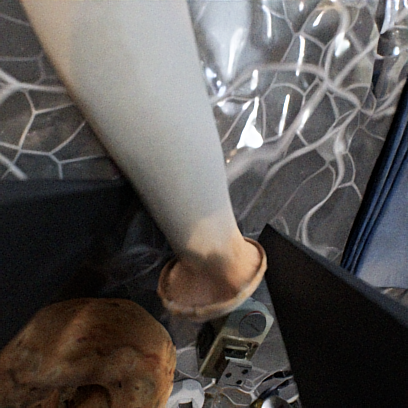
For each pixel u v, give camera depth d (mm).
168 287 64
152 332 80
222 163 54
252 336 96
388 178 98
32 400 73
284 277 56
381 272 113
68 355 62
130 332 74
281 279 57
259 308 97
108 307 79
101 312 75
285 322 52
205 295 53
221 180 53
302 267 51
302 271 51
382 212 99
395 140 96
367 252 104
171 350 82
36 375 60
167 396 86
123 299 88
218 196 52
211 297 54
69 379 62
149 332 79
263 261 60
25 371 61
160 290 62
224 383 93
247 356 98
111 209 52
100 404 80
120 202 57
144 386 73
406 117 93
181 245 54
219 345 92
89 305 78
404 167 95
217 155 51
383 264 111
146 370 73
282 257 59
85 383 66
